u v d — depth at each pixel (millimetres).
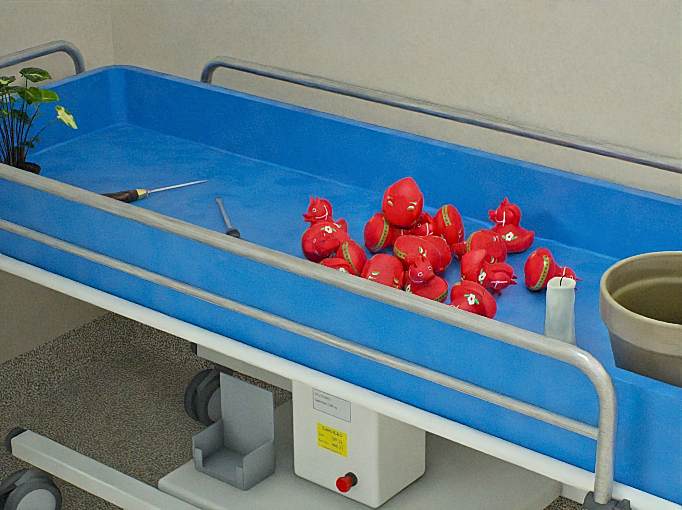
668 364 2039
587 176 2723
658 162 2661
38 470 3047
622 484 2070
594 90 2790
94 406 3553
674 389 2007
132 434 3435
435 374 2175
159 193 3033
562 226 2760
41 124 3243
